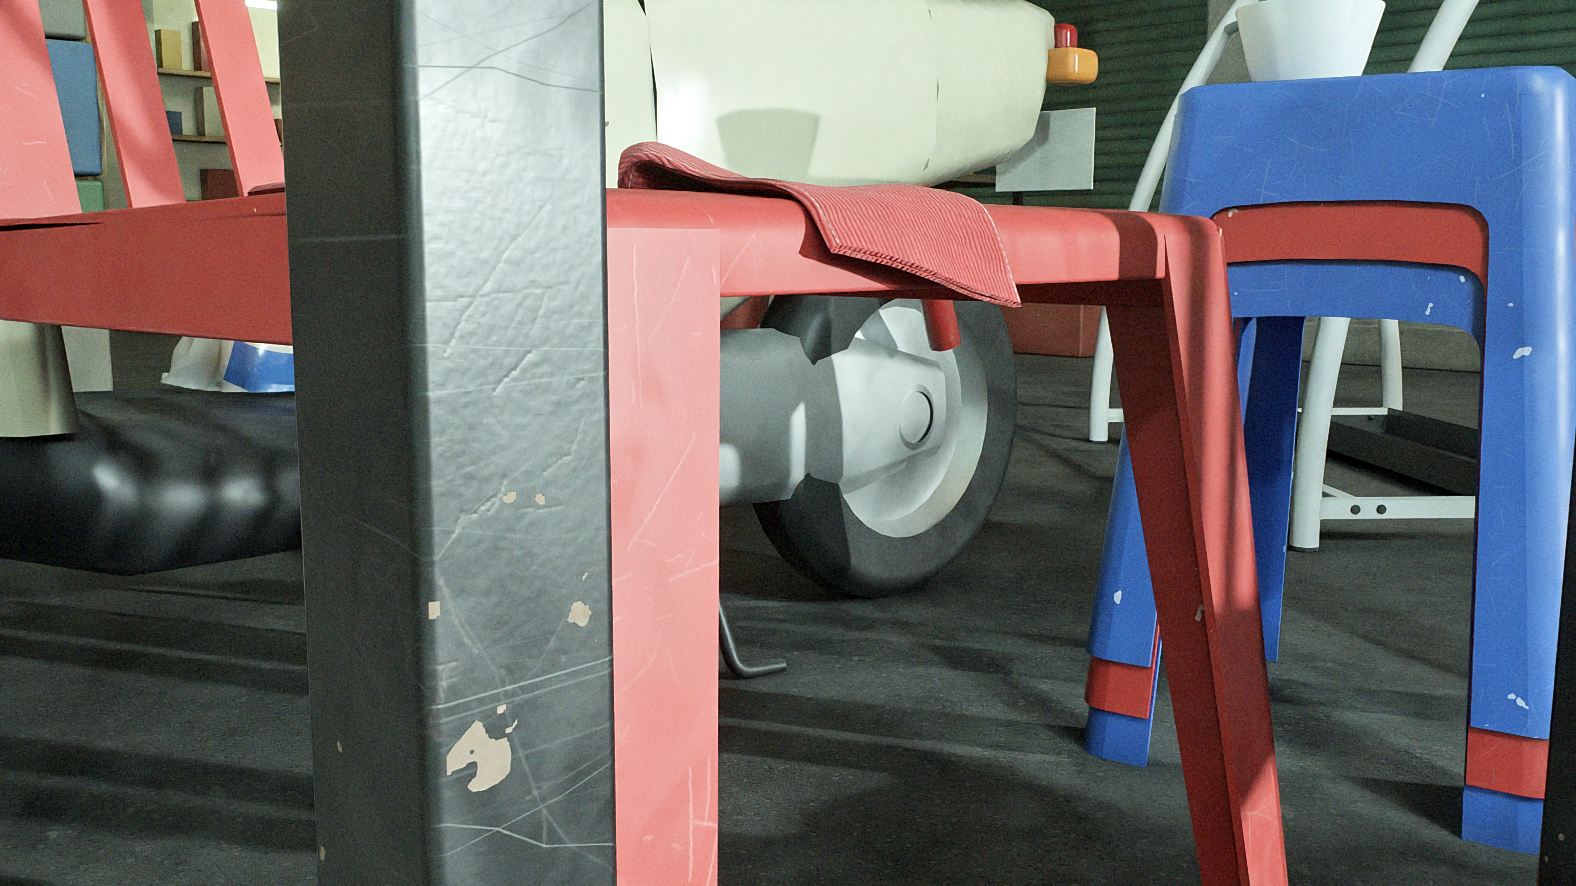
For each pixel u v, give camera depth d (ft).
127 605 5.246
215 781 3.548
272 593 5.431
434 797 0.461
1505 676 3.147
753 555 6.117
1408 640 4.846
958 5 4.814
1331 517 6.219
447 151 0.439
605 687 0.509
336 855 0.506
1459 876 3.041
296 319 0.485
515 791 0.484
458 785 0.466
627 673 1.120
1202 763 2.244
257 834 3.233
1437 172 3.204
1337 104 3.326
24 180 2.014
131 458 2.855
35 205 2.019
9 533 2.750
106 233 1.495
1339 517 6.221
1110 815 3.358
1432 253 3.226
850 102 4.318
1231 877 2.251
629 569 1.125
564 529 0.488
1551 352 3.097
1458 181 3.180
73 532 2.807
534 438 0.474
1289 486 4.448
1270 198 3.420
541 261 0.469
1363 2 3.434
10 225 1.640
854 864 3.089
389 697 0.468
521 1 0.453
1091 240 1.751
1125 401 2.206
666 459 1.160
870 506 5.288
